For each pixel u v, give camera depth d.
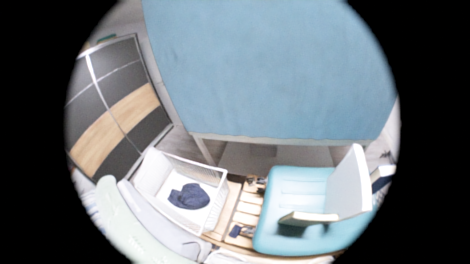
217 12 0.243
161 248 0.201
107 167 0.920
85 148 0.595
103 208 0.228
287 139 0.512
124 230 0.185
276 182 0.435
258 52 0.308
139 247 0.150
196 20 0.270
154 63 1.519
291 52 0.270
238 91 0.426
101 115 0.868
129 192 0.506
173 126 2.347
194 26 0.285
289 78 0.327
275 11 0.200
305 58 0.269
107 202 0.270
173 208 0.593
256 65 0.338
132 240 0.162
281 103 0.397
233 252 0.425
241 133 0.572
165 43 0.347
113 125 1.076
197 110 0.551
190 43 0.335
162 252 0.182
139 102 1.531
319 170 0.410
